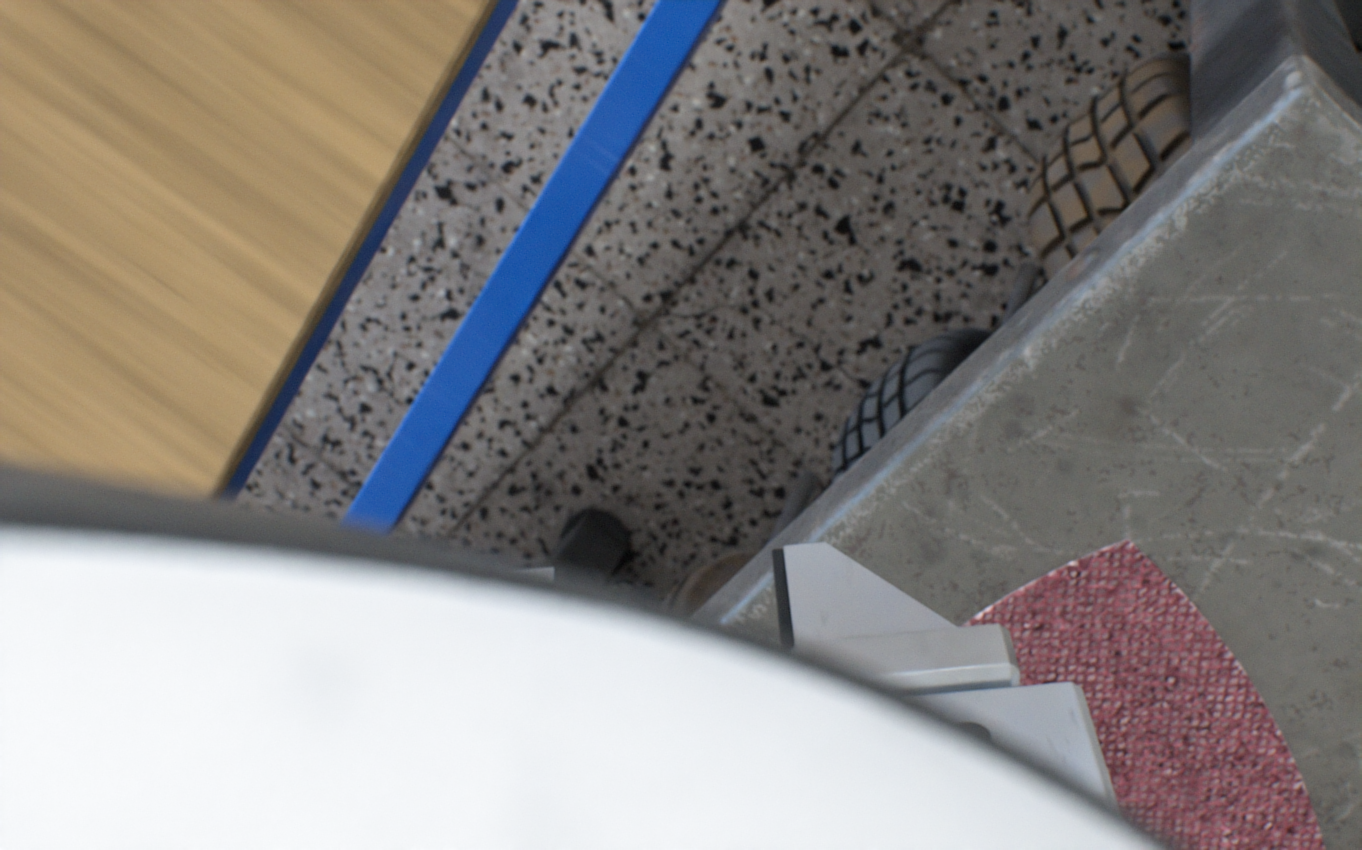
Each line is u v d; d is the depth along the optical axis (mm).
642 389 1455
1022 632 475
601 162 1244
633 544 1510
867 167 1343
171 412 686
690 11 1190
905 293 1372
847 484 495
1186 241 428
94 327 680
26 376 696
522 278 1291
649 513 1496
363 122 623
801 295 1393
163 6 625
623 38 1352
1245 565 454
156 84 636
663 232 1401
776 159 1358
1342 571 449
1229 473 446
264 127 632
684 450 1466
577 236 1288
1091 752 239
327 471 1557
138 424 692
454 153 1419
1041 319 447
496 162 1413
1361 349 427
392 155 625
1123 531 459
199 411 683
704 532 1490
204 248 656
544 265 1283
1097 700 477
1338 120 410
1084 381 447
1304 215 419
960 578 475
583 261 1426
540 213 1269
